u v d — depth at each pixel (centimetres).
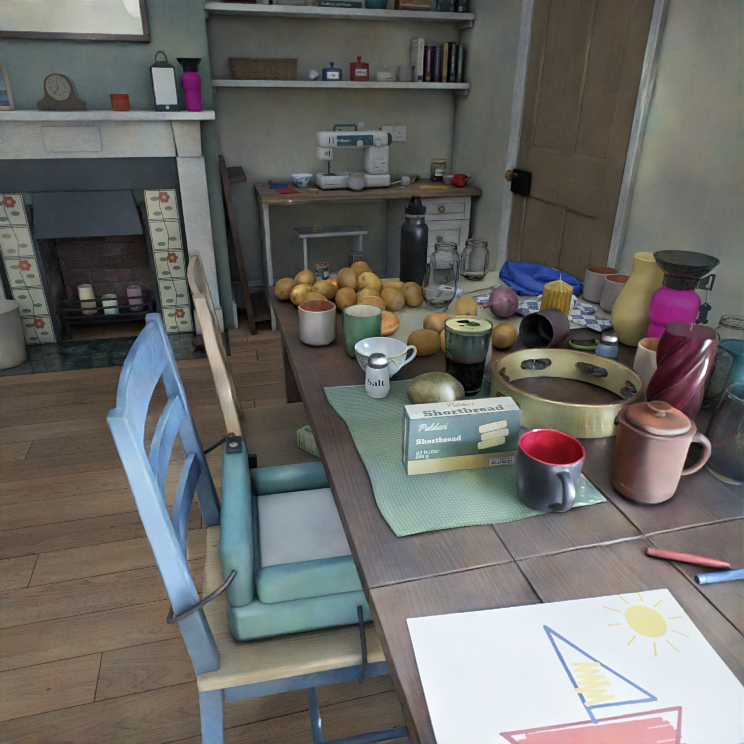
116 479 211.3
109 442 232.9
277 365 298.2
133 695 137.1
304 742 127.7
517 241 298.6
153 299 353.2
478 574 69.5
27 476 212.3
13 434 237.5
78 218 291.7
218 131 329.6
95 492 204.6
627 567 70.8
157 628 153.9
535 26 263.2
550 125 261.6
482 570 70.1
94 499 201.1
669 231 198.1
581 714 54.0
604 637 61.6
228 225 352.0
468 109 338.0
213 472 215.7
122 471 215.7
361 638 94.2
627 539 75.5
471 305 139.2
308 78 329.9
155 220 306.4
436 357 124.8
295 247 367.5
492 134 312.9
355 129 323.2
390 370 112.0
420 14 310.6
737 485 85.7
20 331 291.6
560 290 129.4
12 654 146.5
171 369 106.0
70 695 136.9
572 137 245.1
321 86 313.1
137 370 88.7
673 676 57.6
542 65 262.4
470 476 86.6
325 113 339.6
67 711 133.4
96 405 259.4
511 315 144.2
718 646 60.9
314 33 321.4
